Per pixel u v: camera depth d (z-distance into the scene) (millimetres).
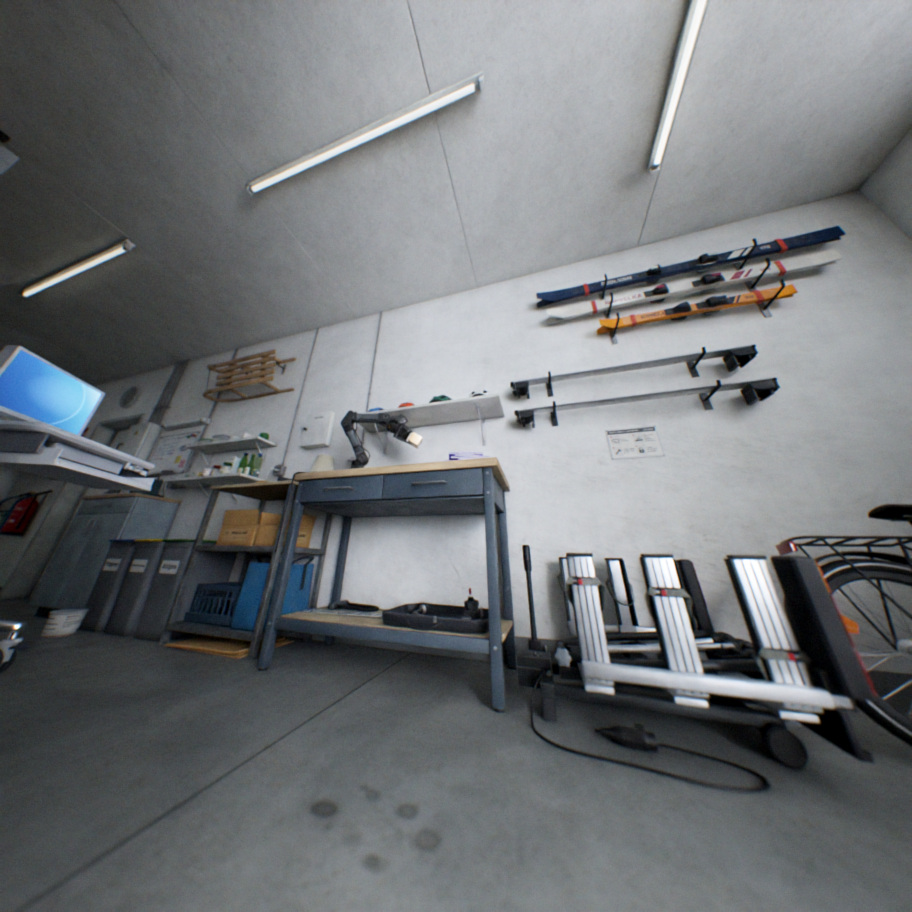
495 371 2160
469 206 1986
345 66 1434
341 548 1890
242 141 1702
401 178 1849
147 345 3382
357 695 1067
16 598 2993
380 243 2232
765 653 711
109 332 3198
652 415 1696
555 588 1505
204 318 2978
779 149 1681
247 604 1575
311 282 2561
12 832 515
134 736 795
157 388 3626
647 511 1515
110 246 2302
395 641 1162
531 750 777
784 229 1902
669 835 541
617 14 1282
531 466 1795
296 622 1320
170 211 2058
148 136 1691
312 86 1498
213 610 1858
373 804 593
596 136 1648
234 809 573
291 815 563
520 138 1663
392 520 1938
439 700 1044
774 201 1918
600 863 487
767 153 1698
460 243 2218
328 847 502
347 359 2731
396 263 2379
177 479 2413
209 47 1390
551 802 609
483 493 1387
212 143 1713
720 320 1794
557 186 1870
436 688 1143
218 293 2690
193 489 2671
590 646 822
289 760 716
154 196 1974
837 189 1850
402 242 2221
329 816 563
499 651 1037
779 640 715
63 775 650
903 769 738
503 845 514
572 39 1345
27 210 2073
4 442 1084
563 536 1589
